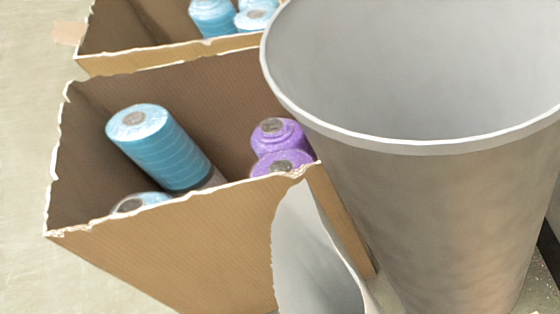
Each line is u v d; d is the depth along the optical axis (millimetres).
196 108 644
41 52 1099
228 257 554
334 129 273
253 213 509
